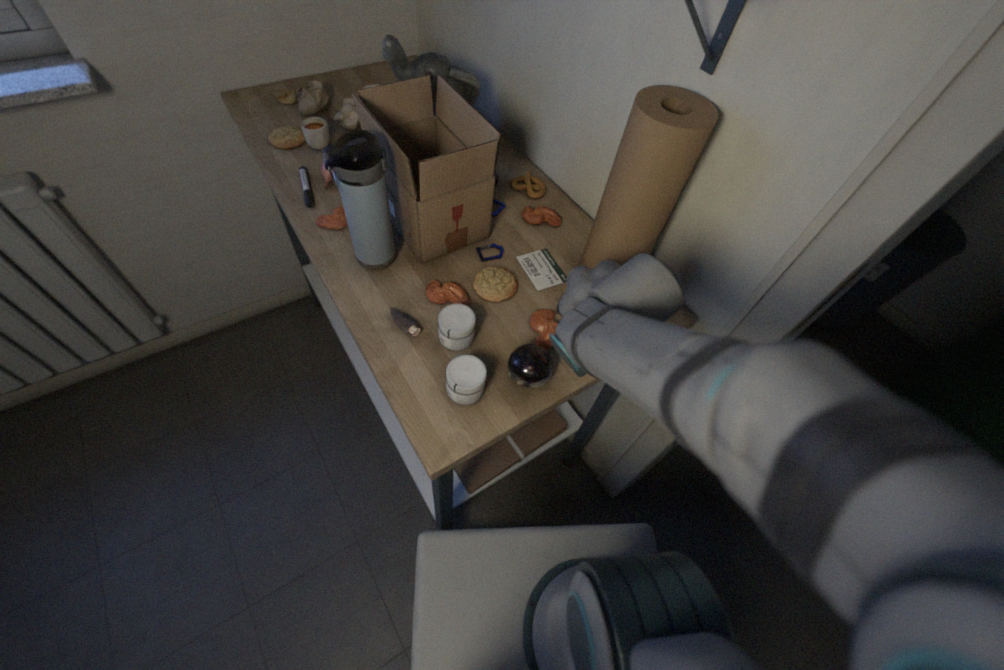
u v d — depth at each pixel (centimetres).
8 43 99.3
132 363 169.4
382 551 139.1
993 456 143.4
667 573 38.4
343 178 72.2
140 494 143.1
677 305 48.4
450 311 77.9
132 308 143.4
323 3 122.2
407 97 89.6
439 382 75.8
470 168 79.5
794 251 67.2
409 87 88.6
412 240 89.8
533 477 156.3
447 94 88.4
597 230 83.4
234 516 141.6
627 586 37.5
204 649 121.8
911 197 53.3
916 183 52.4
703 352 27.0
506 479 155.2
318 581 133.1
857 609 15.6
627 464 135.4
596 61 86.6
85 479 144.4
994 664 10.3
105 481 144.5
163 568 131.9
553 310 86.9
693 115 64.9
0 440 149.4
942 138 49.1
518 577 57.3
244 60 121.7
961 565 11.9
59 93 97.5
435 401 73.7
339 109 122.1
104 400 160.2
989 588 11.2
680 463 163.6
